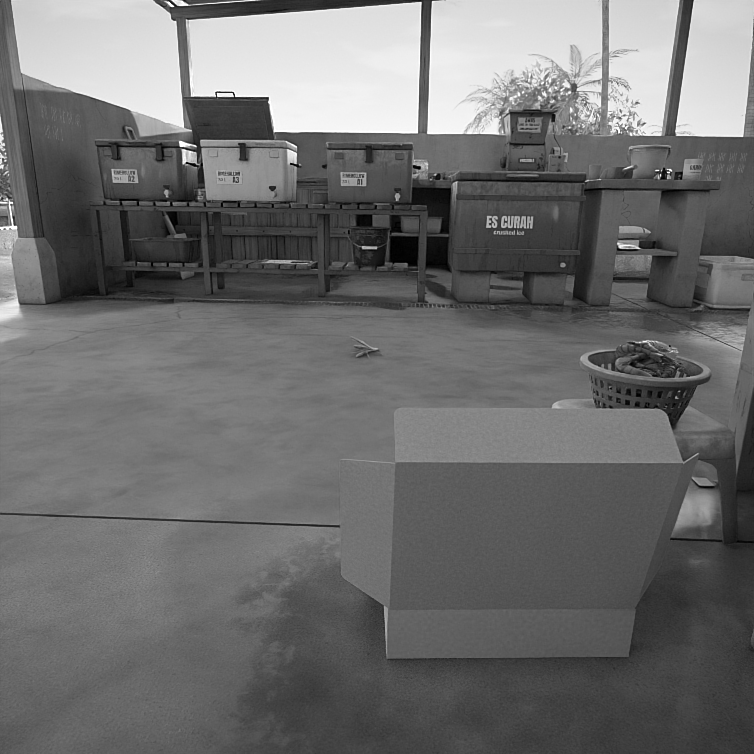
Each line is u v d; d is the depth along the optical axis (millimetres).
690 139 5462
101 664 770
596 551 723
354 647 806
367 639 822
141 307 3318
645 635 837
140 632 828
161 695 724
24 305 3325
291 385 1951
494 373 2126
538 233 3455
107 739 664
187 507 1167
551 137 5513
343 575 782
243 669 766
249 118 5132
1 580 936
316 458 1399
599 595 760
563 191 3385
